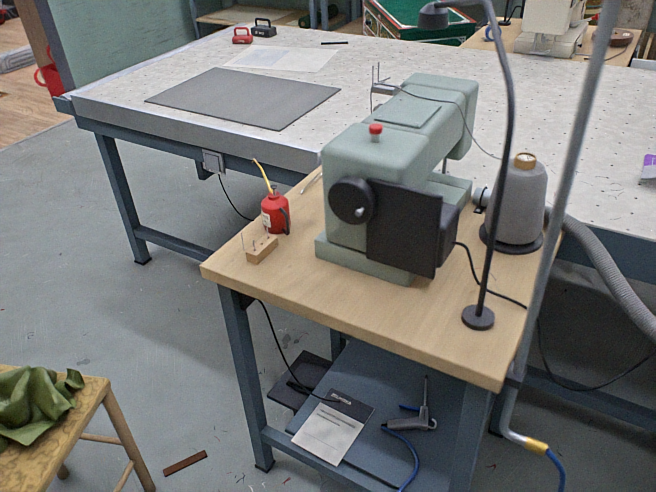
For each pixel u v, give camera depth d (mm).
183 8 4550
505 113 1741
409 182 987
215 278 1163
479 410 983
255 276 1130
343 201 987
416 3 2976
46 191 3086
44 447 1166
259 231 1263
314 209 1329
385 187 957
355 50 2342
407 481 1359
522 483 1574
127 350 2065
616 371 1886
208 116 1826
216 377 1941
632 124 1636
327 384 1630
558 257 1319
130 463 1477
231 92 1982
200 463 1670
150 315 2217
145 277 2418
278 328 2126
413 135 1023
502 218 1127
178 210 2861
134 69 2281
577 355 1951
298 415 1545
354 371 1665
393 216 983
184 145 1818
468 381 927
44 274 2467
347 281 1105
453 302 1041
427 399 1570
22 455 1153
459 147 1259
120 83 2130
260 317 2180
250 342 1334
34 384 1216
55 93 4180
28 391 1217
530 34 2252
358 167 978
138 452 1489
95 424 1802
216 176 3143
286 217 1191
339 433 1487
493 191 1138
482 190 1276
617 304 2152
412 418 1495
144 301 2288
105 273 2454
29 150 3534
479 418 995
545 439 1686
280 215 1220
